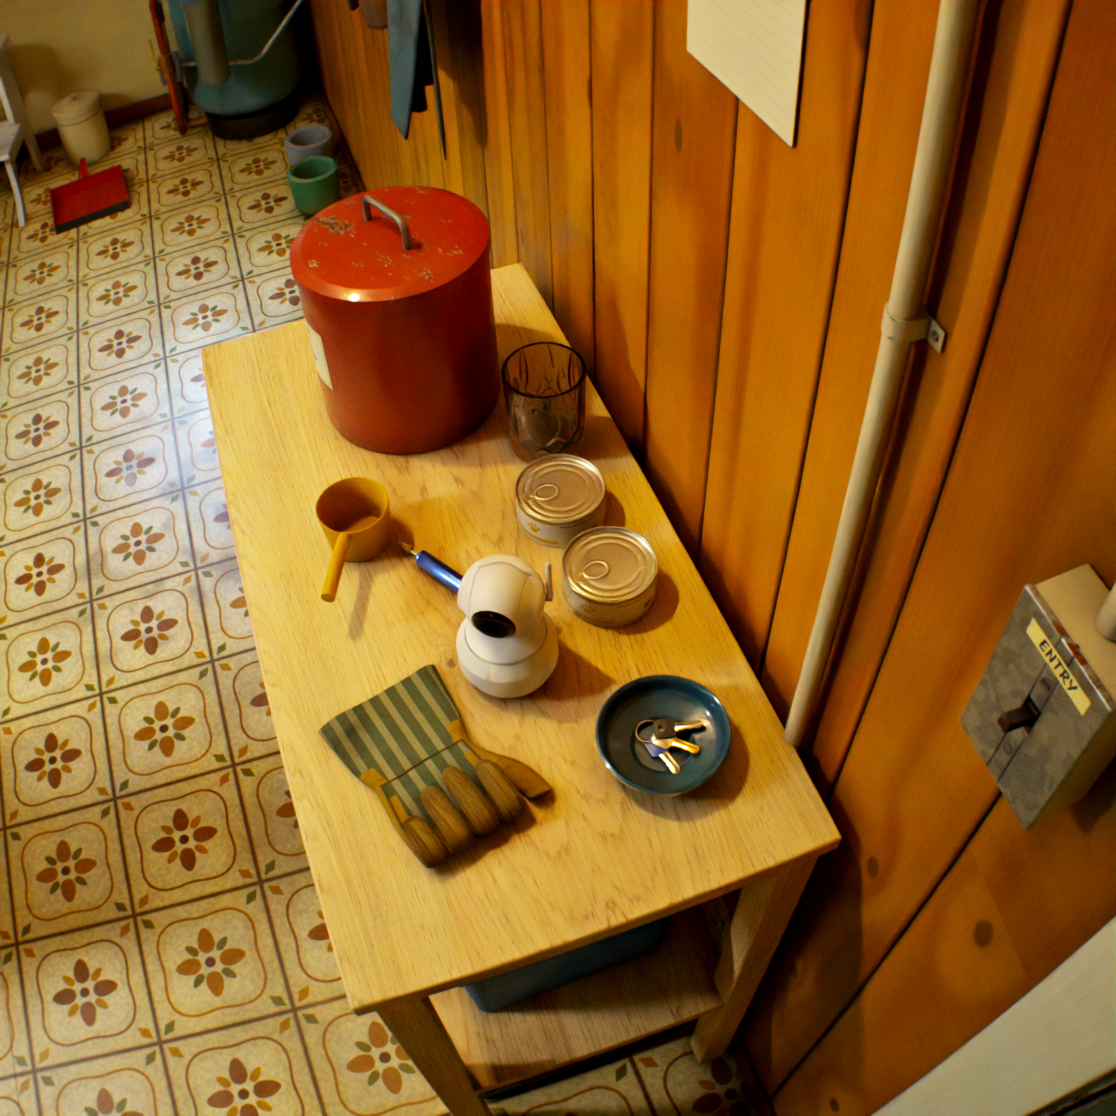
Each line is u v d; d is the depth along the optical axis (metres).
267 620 0.988
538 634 0.903
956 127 0.459
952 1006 0.734
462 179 1.602
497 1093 1.421
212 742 1.837
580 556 0.980
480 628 0.865
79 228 2.928
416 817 0.831
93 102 3.056
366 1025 1.511
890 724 0.736
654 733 0.885
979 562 0.573
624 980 1.215
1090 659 0.438
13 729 1.854
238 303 2.628
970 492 0.563
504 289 1.286
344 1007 1.530
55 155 3.252
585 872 0.823
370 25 1.596
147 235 2.867
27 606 2.040
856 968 0.917
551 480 1.039
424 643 0.967
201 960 1.576
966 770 0.643
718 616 0.974
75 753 1.822
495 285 1.292
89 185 3.064
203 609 2.024
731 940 1.078
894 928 0.812
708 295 0.839
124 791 1.773
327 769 0.888
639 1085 1.441
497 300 1.273
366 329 0.989
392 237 1.010
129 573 2.086
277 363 1.218
